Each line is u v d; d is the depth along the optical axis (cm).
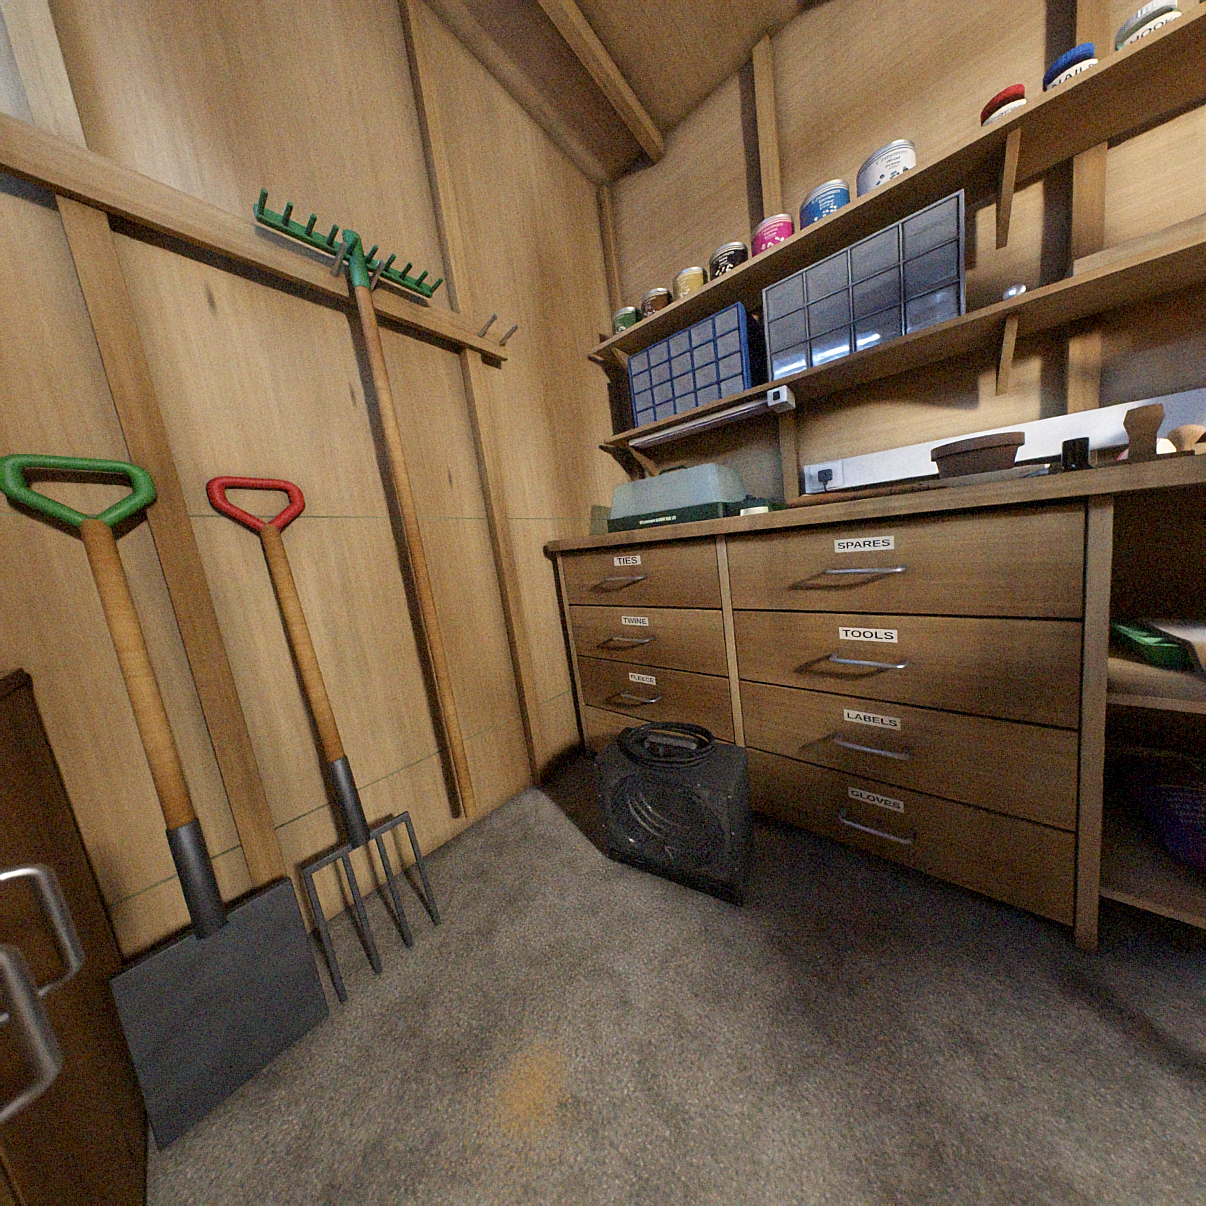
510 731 112.4
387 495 88.0
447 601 98.5
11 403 52.0
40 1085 23.0
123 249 59.6
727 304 115.7
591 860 87.0
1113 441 80.6
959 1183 40.2
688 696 99.4
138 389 58.0
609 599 110.7
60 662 54.6
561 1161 44.1
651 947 66.8
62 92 53.3
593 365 143.6
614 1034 55.3
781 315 100.7
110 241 56.2
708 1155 43.6
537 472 122.0
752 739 90.1
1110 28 72.5
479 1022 58.2
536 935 70.9
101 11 58.4
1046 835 60.7
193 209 61.3
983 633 61.0
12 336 52.2
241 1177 45.2
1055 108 68.0
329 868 78.3
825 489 113.4
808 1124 45.2
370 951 66.4
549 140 128.6
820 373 96.1
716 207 124.3
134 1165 41.9
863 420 110.2
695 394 119.5
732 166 119.3
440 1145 46.2
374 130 87.3
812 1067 50.0
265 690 71.3
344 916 78.5
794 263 100.8
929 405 100.8
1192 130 71.2
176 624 63.0
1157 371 78.2
